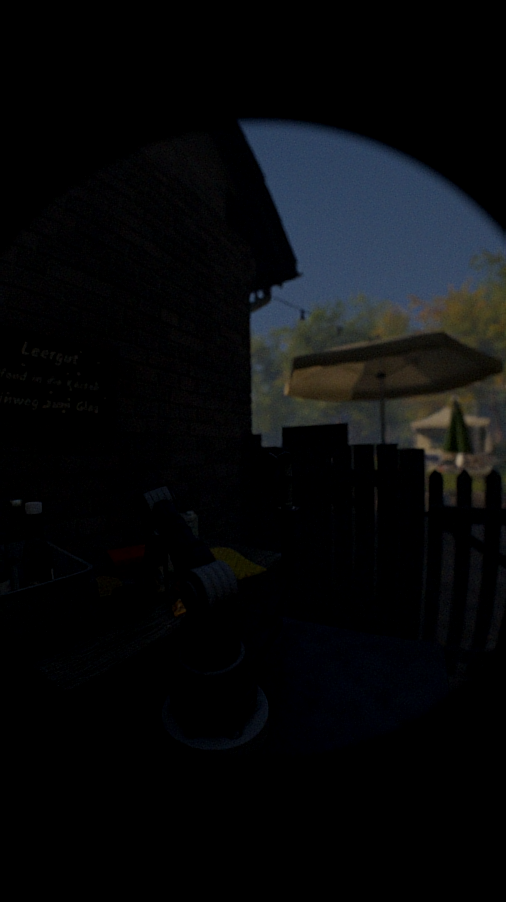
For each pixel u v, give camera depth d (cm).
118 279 112.0
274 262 214.2
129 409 117.3
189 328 147.7
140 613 66.7
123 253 113.6
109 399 107.3
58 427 90.9
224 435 170.8
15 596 44.9
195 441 150.7
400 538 138.1
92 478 102.9
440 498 131.4
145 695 45.5
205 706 33.4
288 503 69.6
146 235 123.6
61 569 67.1
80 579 56.2
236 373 183.1
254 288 240.0
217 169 167.9
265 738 36.3
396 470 140.0
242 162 174.2
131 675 50.5
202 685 34.3
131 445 118.0
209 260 161.8
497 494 118.2
